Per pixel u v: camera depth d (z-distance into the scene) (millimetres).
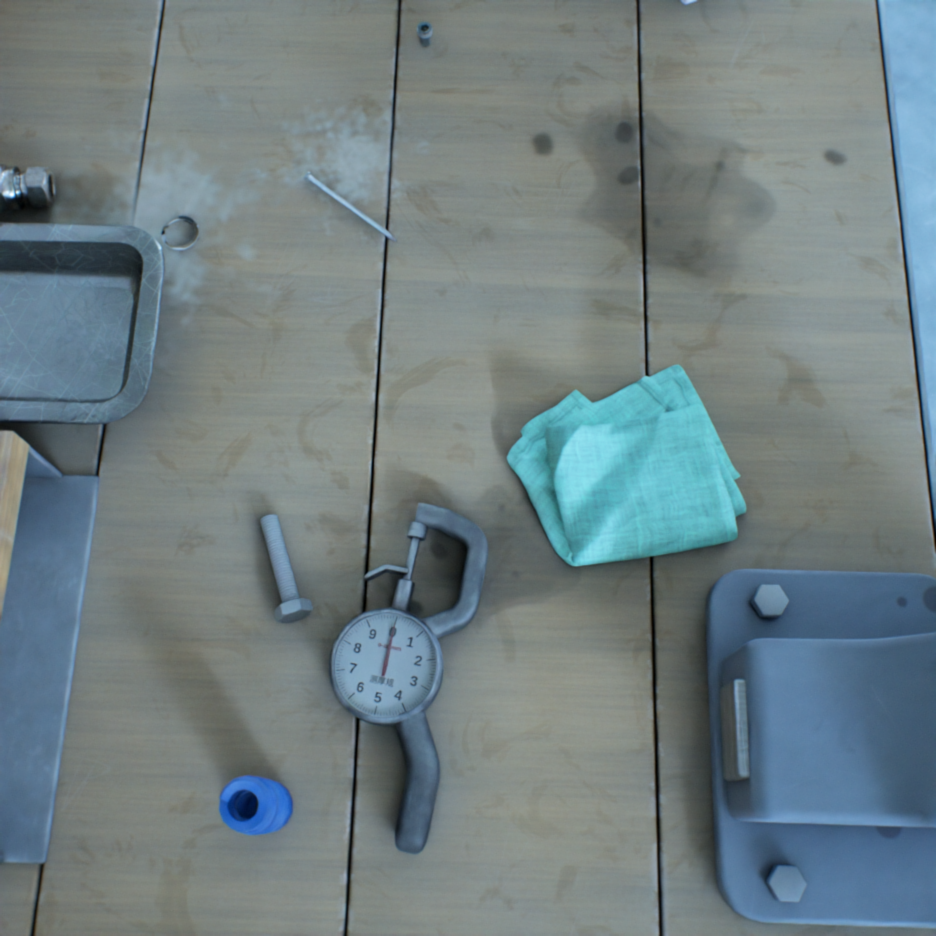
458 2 706
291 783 555
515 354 628
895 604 566
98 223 659
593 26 699
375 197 662
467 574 572
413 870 542
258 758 559
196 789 555
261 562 592
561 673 571
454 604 583
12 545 543
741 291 639
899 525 593
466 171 667
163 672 574
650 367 625
